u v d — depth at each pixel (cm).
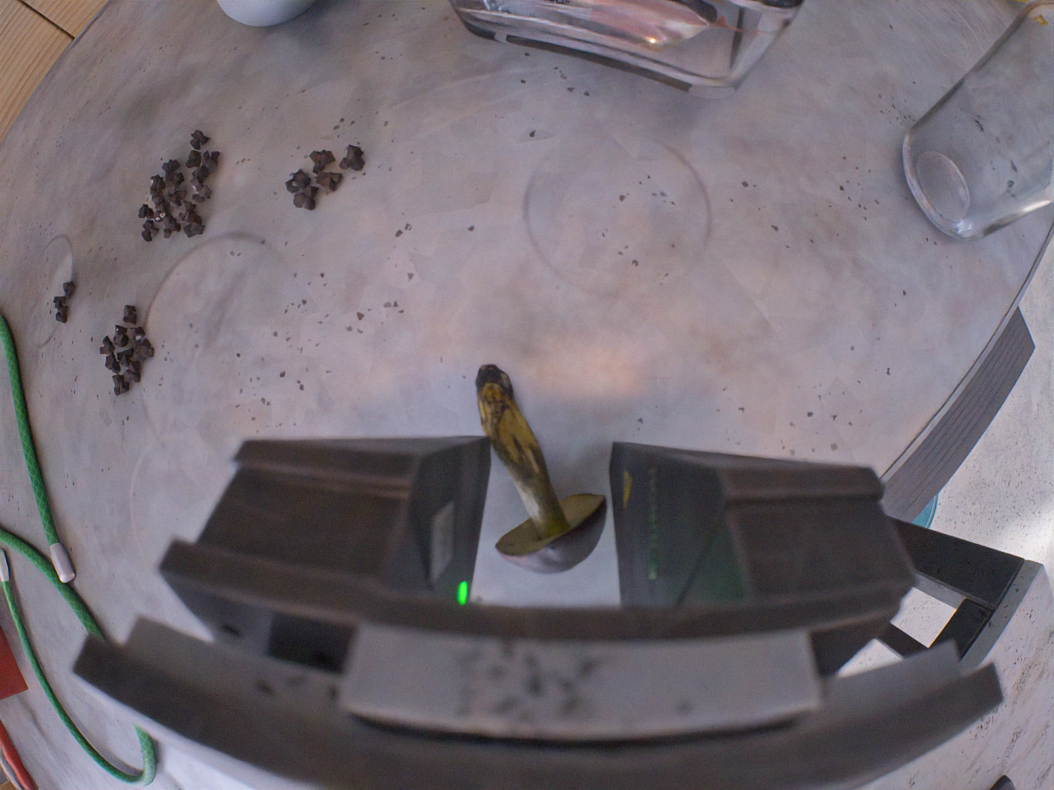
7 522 20.8
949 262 14.4
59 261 20.6
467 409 16.6
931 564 18.7
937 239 14.5
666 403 15.8
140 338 18.6
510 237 16.8
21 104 24.5
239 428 17.8
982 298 14.1
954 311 14.3
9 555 20.7
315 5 19.0
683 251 16.0
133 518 18.5
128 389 18.7
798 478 5.4
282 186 18.2
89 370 19.5
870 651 91.4
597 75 16.8
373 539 5.0
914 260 14.7
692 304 15.9
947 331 14.3
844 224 15.2
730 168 15.9
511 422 14.9
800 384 15.2
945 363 14.3
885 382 14.7
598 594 15.7
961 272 14.3
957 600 15.9
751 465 5.8
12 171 23.6
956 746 10.3
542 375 16.4
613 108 16.6
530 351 16.5
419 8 18.1
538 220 16.7
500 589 16.2
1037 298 87.0
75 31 23.7
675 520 7.3
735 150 15.9
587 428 16.1
